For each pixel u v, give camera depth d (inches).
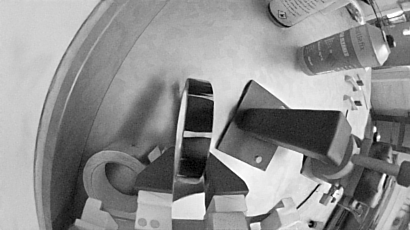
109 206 6.64
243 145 9.40
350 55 5.59
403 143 37.26
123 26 5.64
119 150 6.61
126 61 8.01
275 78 9.87
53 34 2.31
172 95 8.70
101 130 8.02
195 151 4.72
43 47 2.18
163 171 4.41
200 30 8.68
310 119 4.36
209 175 4.74
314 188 11.74
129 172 8.51
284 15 8.25
